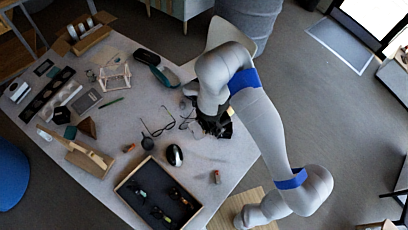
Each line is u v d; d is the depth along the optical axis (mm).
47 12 1352
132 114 894
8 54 891
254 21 1424
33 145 1343
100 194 838
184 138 949
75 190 1439
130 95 895
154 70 843
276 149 391
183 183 934
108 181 850
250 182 1799
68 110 787
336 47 2249
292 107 1971
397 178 2257
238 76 333
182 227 892
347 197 2032
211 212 955
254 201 1186
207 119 528
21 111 733
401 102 2436
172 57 1712
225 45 306
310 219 1908
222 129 573
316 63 2124
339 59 2235
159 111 928
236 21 1427
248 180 1796
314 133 2003
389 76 2187
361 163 2123
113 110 871
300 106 1996
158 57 899
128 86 880
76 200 1437
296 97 1996
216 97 401
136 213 857
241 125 1023
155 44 1677
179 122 948
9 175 1081
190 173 945
